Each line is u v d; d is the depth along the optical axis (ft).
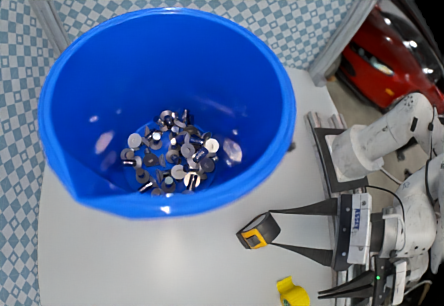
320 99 1.656
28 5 0.821
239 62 0.752
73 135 0.622
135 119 1.297
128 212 0.388
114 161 1.118
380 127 0.785
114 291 1.019
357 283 0.704
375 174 3.931
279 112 0.532
